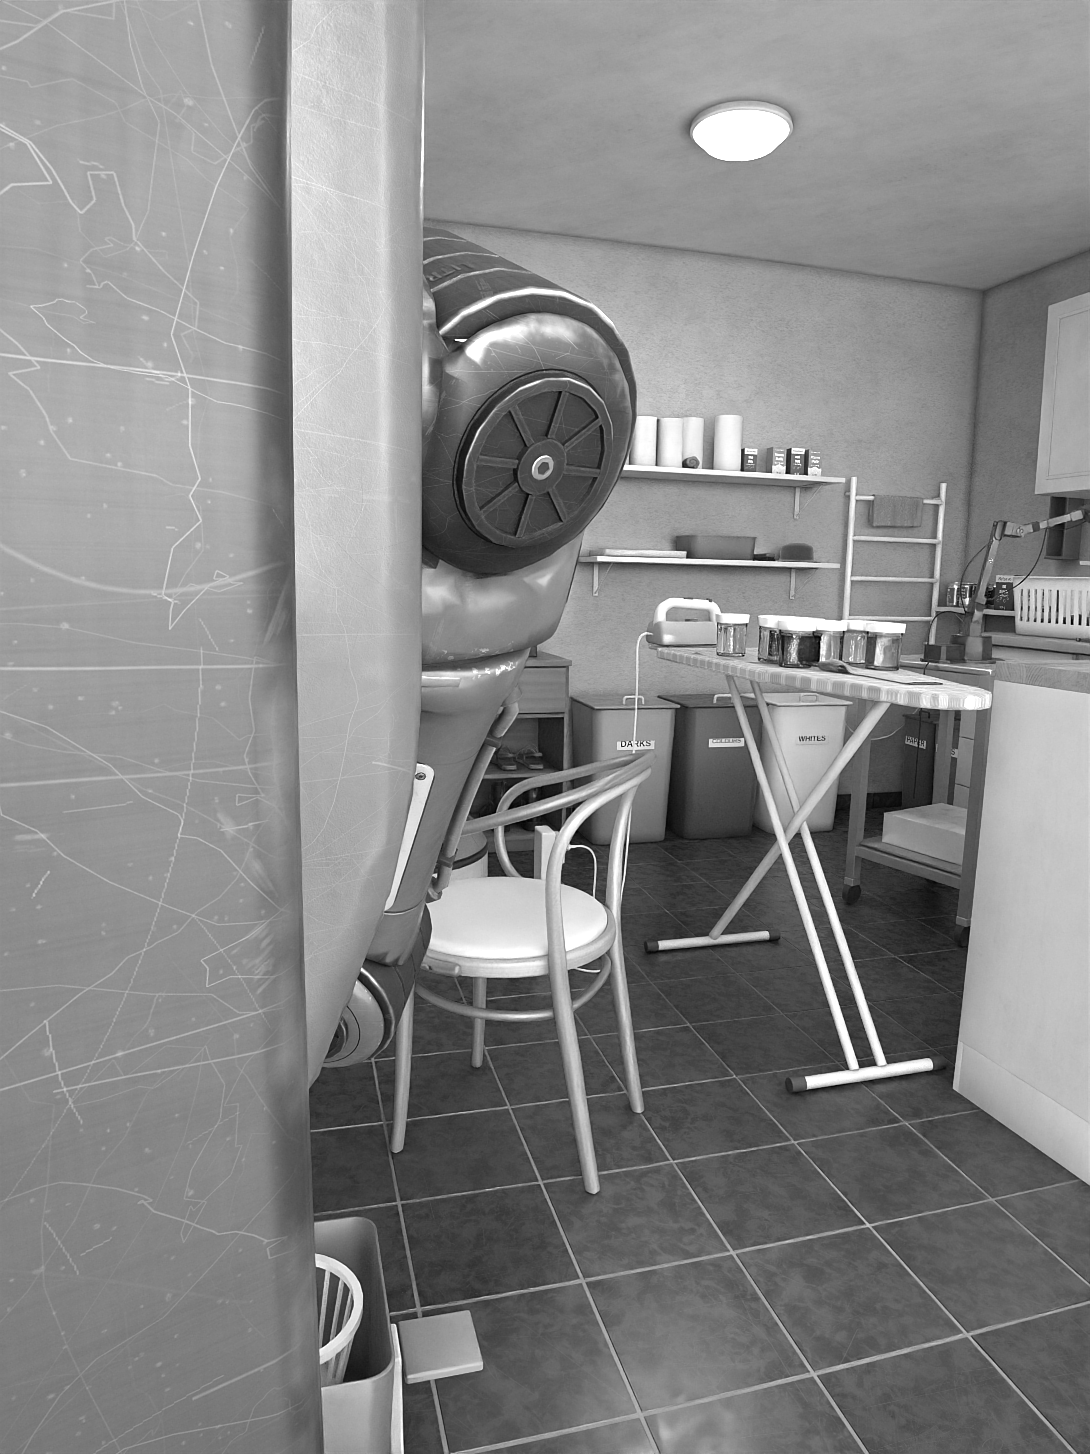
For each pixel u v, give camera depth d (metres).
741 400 4.076
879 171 3.073
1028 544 4.096
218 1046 0.068
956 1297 1.403
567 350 0.283
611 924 1.782
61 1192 0.062
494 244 3.703
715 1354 1.296
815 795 2.215
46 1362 0.063
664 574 4.108
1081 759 1.678
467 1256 1.486
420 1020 2.296
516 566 0.327
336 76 0.168
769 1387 1.239
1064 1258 1.484
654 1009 2.381
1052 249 3.716
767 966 2.660
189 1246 0.068
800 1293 1.414
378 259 0.178
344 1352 1.036
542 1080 2.030
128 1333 0.066
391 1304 1.379
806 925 2.202
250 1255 0.072
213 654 0.064
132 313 0.058
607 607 4.063
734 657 2.407
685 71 2.489
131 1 0.055
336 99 0.168
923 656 2.933
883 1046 2.200
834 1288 1.424
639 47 2.377
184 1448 0.070
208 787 0.065
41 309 0.054
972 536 4.442
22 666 0.057
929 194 3.240
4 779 0.057
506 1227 1.557
